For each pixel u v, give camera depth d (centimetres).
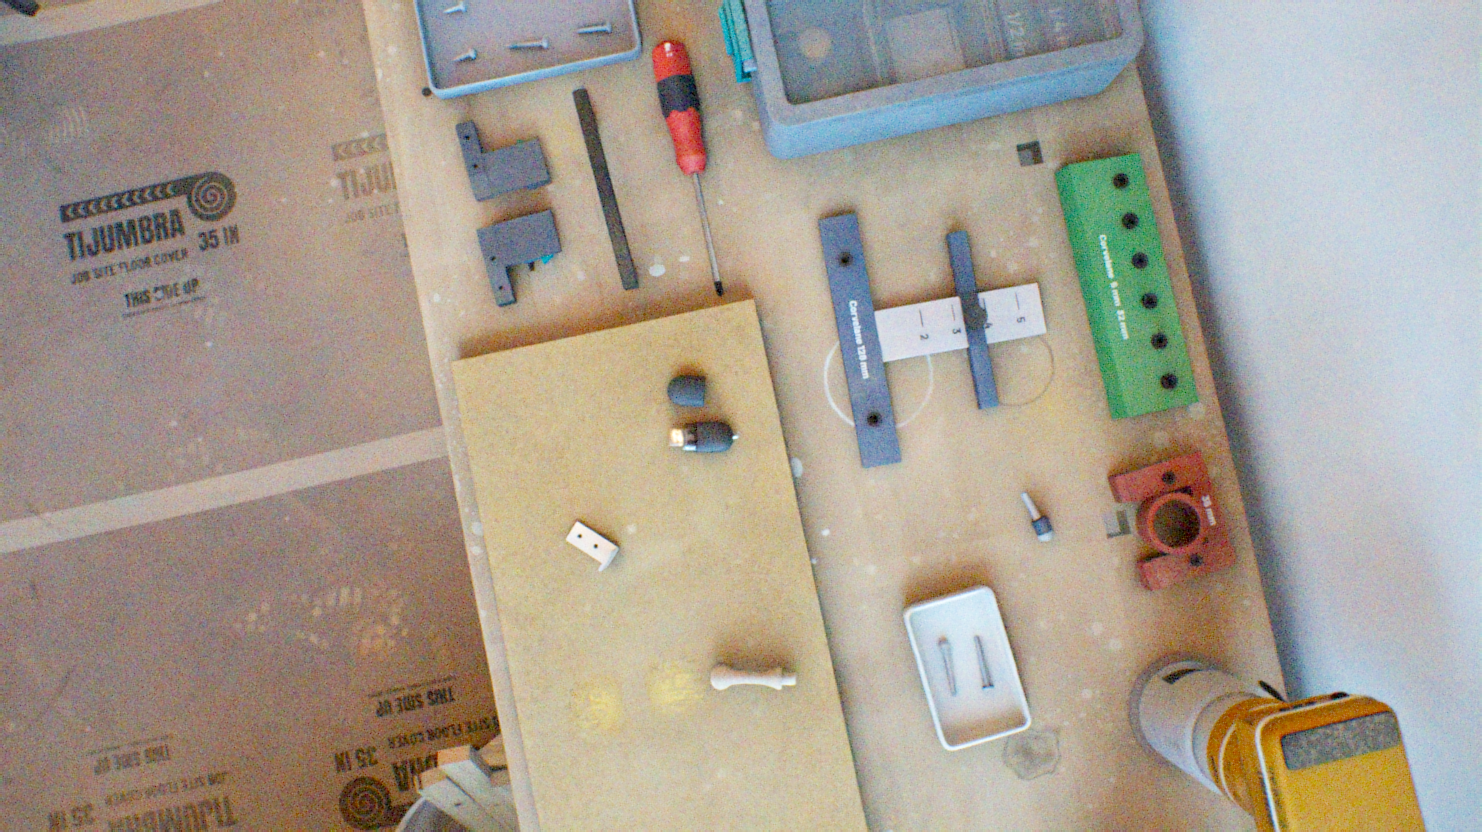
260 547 166.8
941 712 80.0
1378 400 64.9
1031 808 79.9
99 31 172.3
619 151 83.3
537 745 78.6
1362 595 71.3
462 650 165.7
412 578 166.4
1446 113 53.7
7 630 166.0
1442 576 62.0
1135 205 81.5
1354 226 63.6
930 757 80.2
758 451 79.9
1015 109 82.5
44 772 164.6
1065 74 76.2
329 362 168.7
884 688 80.6
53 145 171.1
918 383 82.1
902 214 82.9
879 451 80.9
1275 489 80.8
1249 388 81.6
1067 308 82.4
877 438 81.0
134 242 170.0
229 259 169.8
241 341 168.9
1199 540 78.2
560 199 83.1
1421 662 65.9
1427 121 55.2
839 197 83.0
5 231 170.2
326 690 165.3
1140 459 81.6
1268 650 80.7
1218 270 82.6
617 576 79.4
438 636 165.8
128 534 167.0
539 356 80.5
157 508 167.2
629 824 78.2
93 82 171.8
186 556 166.7
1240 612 80.9
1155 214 82.9
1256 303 77.7
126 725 165.0
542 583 79.3
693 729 78.6
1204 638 80.7
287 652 165.7
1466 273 54.7
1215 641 80.7
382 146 170.9
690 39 83.9
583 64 82.3
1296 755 57.1
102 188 170.6
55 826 164.0
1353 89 60.8
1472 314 54.9
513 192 83.1
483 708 165.1
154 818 164.1
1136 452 81.7
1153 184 83.0
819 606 79.2
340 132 171.1
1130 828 79.8
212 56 172.0
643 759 78.5
